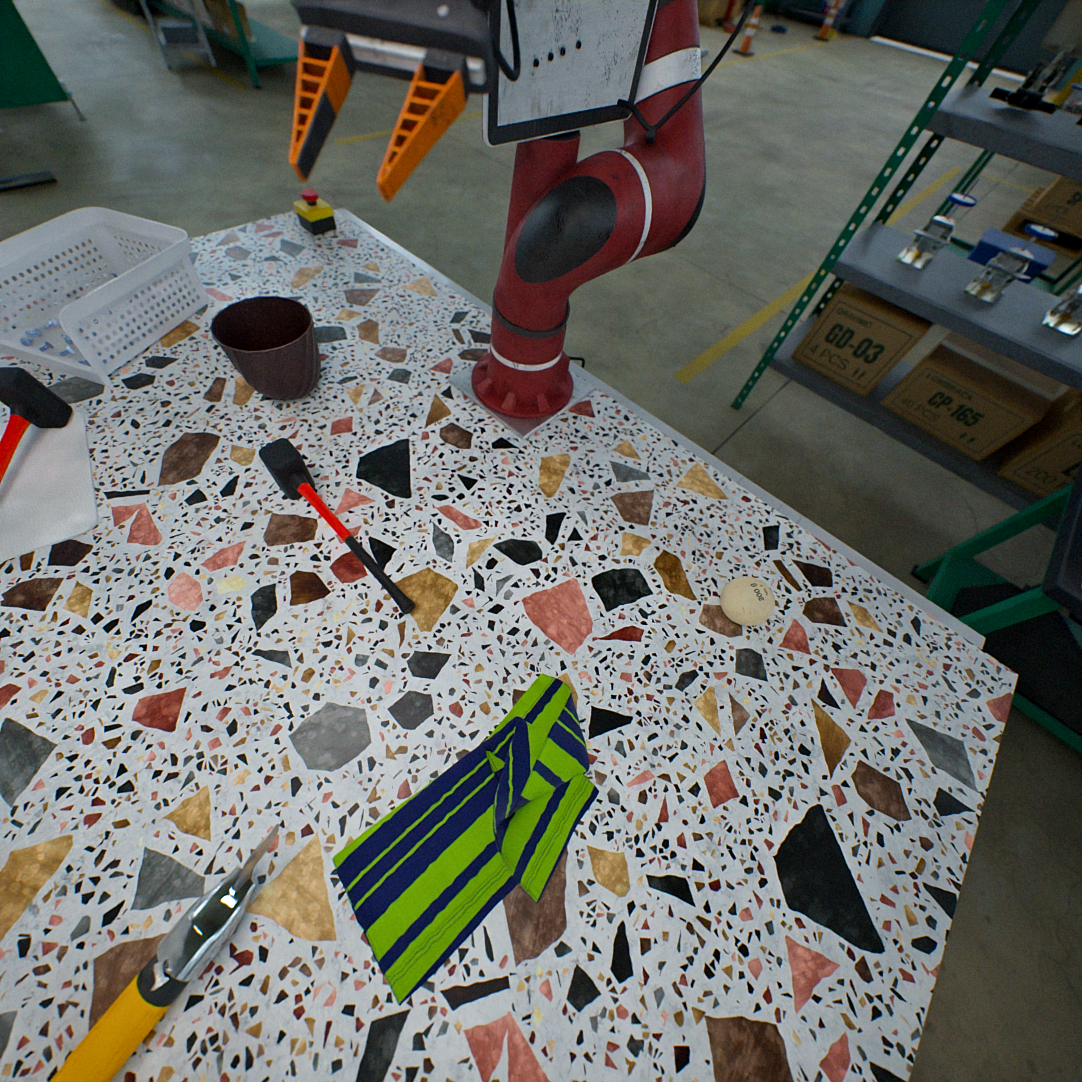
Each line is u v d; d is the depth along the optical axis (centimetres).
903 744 58.0
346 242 113.2
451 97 26.6
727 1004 43.1
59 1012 39.0
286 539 66.0
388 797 49.8
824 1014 43.4
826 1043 42.3
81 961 40.8
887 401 175.9
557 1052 40.4
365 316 97.2
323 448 76.0
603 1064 40.2
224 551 64.1
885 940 46.9
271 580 62.3
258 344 80.5
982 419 157.3
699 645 62.9
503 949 43.8
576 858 48.3
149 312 83.2
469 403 85.3
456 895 44.6
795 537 74.9
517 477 76.5
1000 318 143.3
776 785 54.0
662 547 71.3
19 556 60.9
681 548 71.6
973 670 64.6
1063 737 126.8
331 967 42.0
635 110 55.0
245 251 106.7
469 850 47.0
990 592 148.0
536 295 63.6
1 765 48.1
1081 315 135.2
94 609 58.0
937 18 780.7
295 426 78.2
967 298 148.7
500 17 41.2
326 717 53.6
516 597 64.3
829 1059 41.7
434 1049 39.8
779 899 48.0
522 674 58.4
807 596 68.9
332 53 27.3
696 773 53.9
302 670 56.2
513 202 60.5
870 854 51.0
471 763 51.1
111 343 84.5
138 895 43.5
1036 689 130.6
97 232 89.2
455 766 50.9
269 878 45.1
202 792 48.5
